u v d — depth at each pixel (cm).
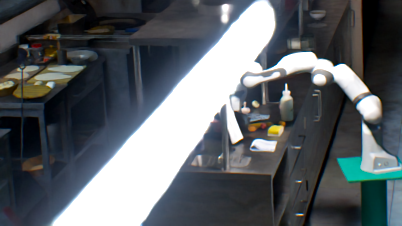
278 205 551.1
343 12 869.3
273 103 619.5
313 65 536.2
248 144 548.1
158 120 53.6
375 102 530.9
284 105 581.7
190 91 60.4
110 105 774.7
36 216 41.2
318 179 718.6
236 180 508.2
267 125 577.9
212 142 554.7
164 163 526.2
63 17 815.2
